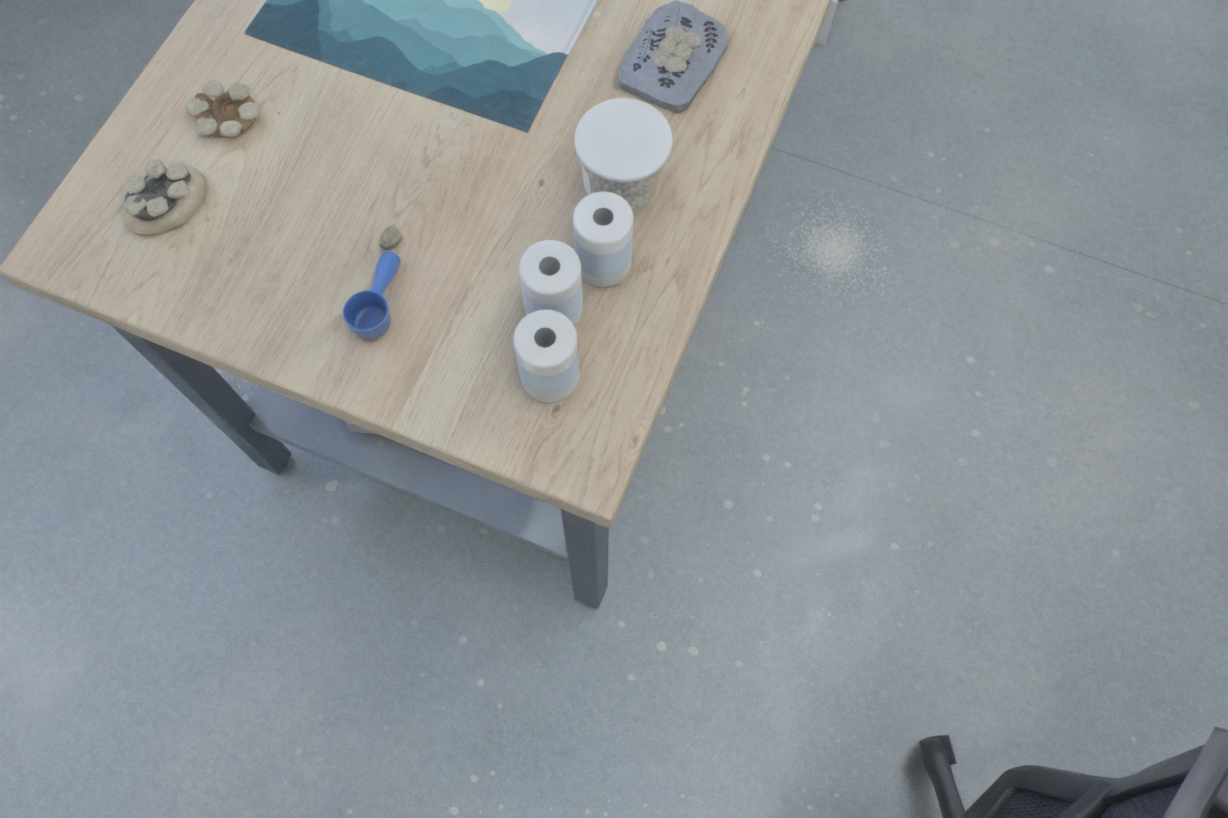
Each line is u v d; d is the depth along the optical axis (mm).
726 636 1788
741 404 1957
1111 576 1834
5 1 2322
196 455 1909
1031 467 1913
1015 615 1806
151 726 1724
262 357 1109
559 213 1182
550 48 1272
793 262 2078
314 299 1137
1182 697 1755
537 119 1233
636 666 1768
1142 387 1977
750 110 1240
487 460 1066
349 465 1667
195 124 1226
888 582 1827
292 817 1671
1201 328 2027
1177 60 2284
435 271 1151
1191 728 1735
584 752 1713
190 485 1887
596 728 1728
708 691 1752
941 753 1620
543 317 1018
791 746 1719
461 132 1224
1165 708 1747
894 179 2157
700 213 1184
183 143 1215
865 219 2118
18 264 1151
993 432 1939
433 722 1730
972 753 1717
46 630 1783
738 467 1908
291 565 1831
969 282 2063
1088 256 2088
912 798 1689
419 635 1785
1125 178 2162
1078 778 1189
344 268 1152
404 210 1182
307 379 1099
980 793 1693
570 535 1343
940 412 1954
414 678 1757
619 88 1251
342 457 1672
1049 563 1843
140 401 1950
